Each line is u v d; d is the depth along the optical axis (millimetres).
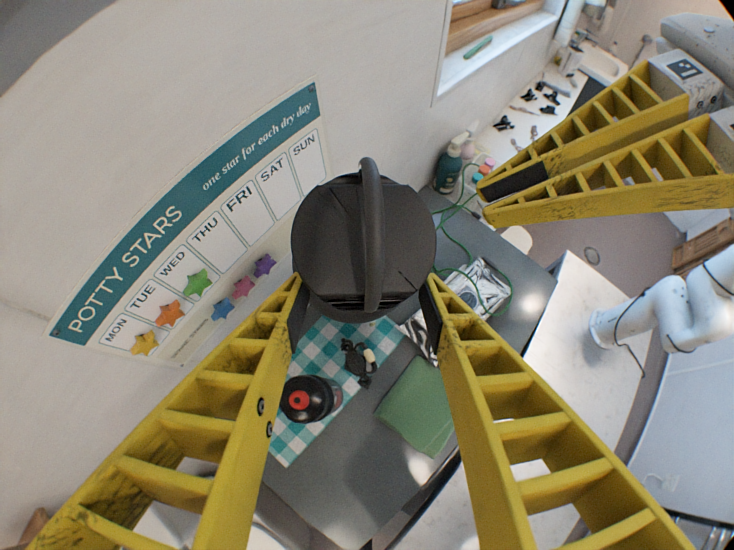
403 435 525
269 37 184
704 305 311
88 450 273
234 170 253
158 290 261
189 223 248
